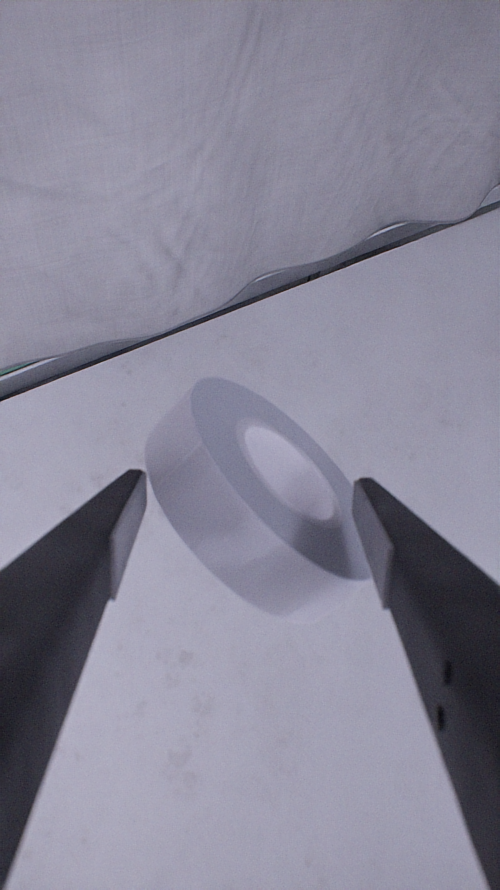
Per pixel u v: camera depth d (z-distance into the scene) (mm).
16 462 535
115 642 475
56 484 529
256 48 438
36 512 517
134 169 449
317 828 430
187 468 169
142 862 414
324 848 425
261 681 470
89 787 431
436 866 425
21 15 347
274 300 635
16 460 536
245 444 185
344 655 483
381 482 552
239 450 180
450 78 560
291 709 463
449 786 447
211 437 173
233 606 494
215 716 457
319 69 480
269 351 606
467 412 591
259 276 645
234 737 452
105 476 536
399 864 424
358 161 572
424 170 641
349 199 607
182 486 169
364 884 417
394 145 591
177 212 501
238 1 401
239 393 209
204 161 478
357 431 573
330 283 651
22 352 567
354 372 603
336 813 435
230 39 416
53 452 542
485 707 92
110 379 579
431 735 462
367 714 465
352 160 567
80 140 419
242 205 543
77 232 480
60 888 404
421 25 497
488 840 85
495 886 83
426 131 602
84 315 555
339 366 604
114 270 522
